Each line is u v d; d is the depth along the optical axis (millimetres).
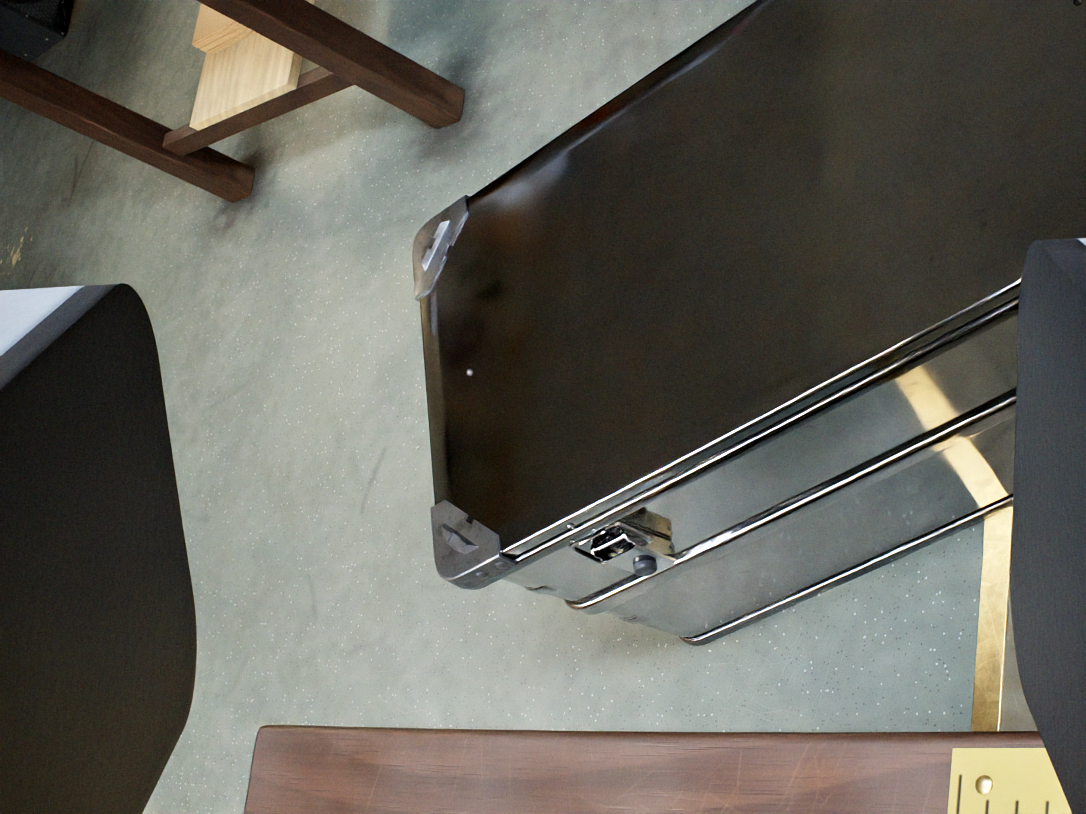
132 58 3263
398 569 2195
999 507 1581
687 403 1433
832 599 1698
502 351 1626
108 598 70
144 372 77
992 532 1588
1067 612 69
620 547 1572
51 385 65
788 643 1720
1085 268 66
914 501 1558
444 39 2503
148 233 2977
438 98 2381
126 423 74
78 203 3227
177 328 2796
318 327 2498
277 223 2673
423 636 2120
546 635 1968
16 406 61
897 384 1365
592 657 1906
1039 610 74
